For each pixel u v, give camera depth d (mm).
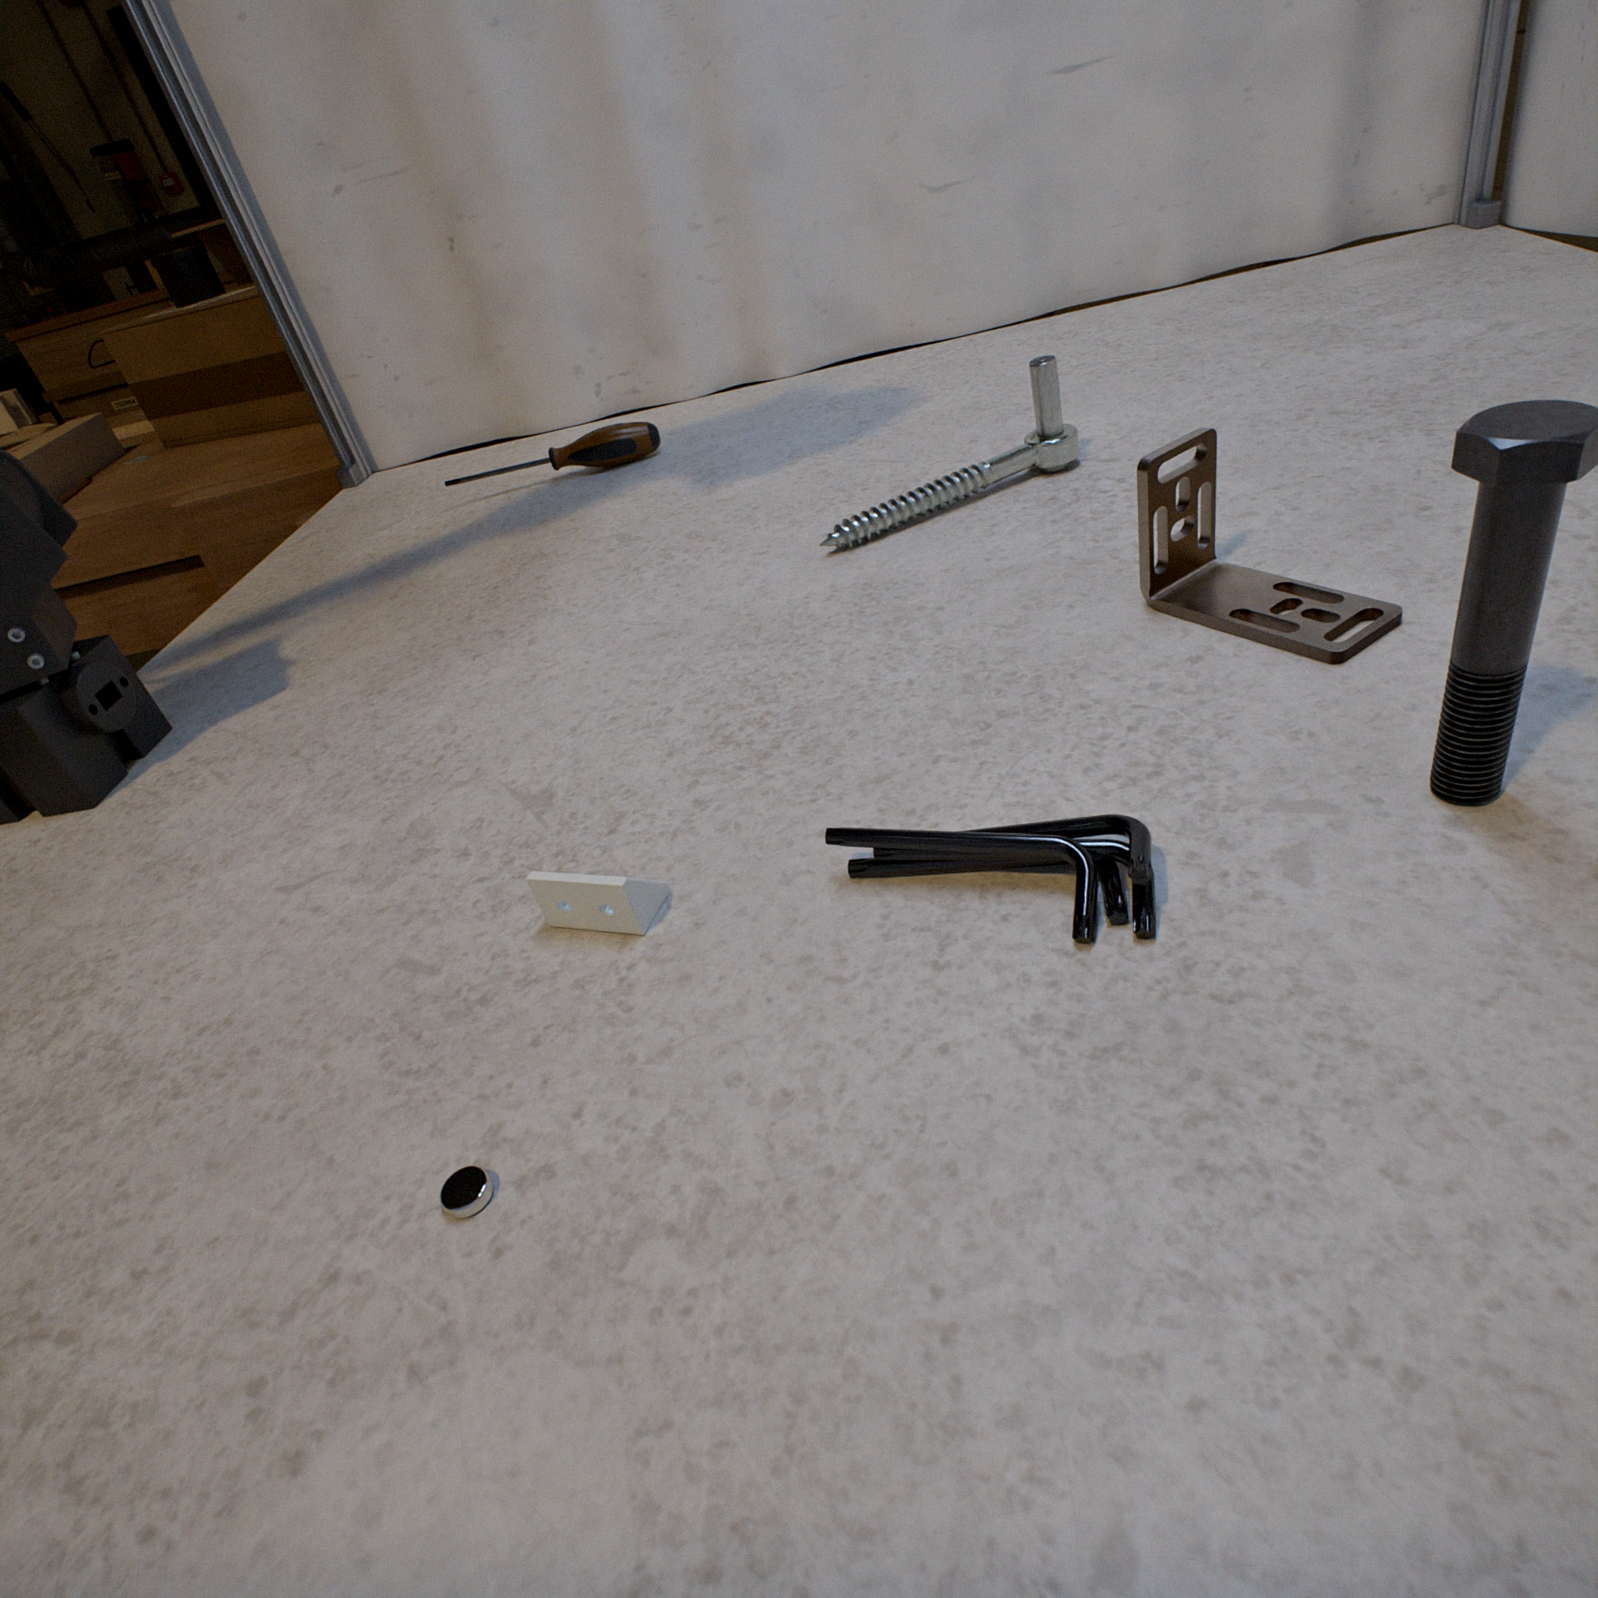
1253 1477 202
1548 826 319
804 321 968
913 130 874
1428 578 447
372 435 1052
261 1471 249
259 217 940
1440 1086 259
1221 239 918
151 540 1290
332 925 428
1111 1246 246
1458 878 311
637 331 984
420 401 1043
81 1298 303
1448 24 814
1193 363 748
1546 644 391
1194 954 311
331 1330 276
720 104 872
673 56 860
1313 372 678
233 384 1427
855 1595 202
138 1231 319
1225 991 297
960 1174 270
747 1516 217
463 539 814
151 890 485
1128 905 333
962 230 913
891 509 613
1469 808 333
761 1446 228
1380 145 873
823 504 691
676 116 884
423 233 953
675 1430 235
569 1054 337
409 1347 267
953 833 351
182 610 1361
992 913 344
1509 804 330
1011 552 564
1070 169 896
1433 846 323
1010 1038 301
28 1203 340
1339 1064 270
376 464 1070
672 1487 225
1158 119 863
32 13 5113
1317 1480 200
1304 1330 221
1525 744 350
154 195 3586
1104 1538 200
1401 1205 238
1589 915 289
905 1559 205
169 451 1515
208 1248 307
